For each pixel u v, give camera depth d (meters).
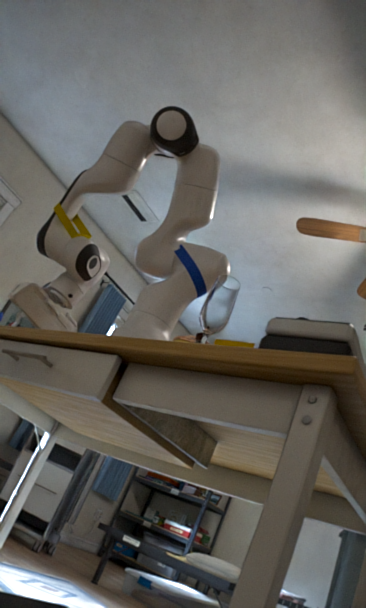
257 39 2.138
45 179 3.760
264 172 2.903
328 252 3.303
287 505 0.503
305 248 3.373
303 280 3.717
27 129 3.436
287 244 3.420
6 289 3.524
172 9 2.165
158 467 1.416
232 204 3.291
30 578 1.986
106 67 2.646
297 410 0.572
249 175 2.979
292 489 0.512
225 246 3.758
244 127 2.656
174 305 1.040
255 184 3.028
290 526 0.489
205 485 1.293
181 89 2.590
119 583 3.144
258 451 0.994
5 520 1.594
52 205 3.835
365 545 2.124
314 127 2.455
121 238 4.291
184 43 2.314
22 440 3.582
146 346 0.742
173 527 4.133
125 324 1.013
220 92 2.505
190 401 0.685
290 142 2.614
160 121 0.968
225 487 1.257
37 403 1.113
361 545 2.129
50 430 1.765
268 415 0.601
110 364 0.787
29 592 1.733
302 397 0.579
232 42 2.205
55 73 2.832
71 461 3.431
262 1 1.963
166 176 3.312
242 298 4.343
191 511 4.633
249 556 0.488
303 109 2.384
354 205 2.818
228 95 2.502
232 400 0.646
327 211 2.964
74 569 2.861
